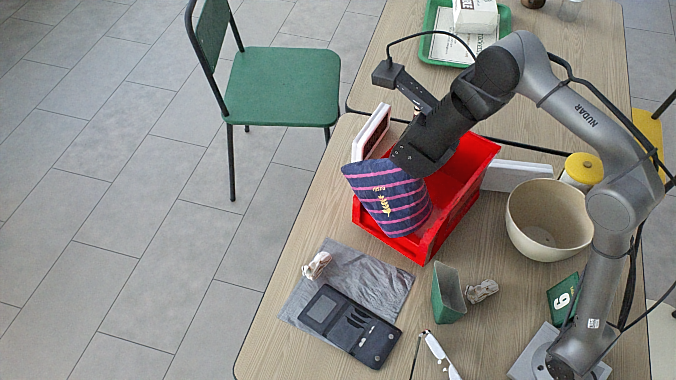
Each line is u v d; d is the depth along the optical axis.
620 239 0.668
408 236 1.082
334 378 0.975
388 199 1.014
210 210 2.136
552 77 0.657
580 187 1.121
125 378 1.716
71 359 1.754
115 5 3.038
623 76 1.513
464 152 1.192
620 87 1.484
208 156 2.318
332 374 0.980
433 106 0.862
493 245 1.157
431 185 1.256
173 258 1.996
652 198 0.634
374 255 1.139
